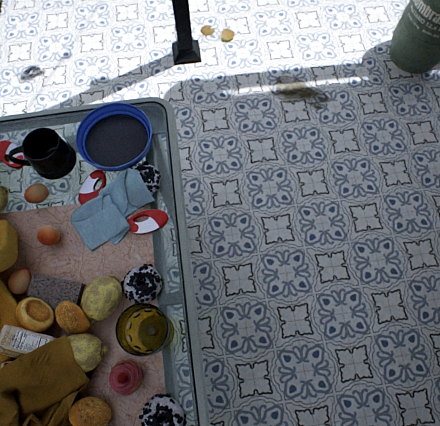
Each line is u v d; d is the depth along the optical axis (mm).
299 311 1526
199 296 1548
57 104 1866
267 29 2021
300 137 1794
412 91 1883
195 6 2082
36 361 667
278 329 1503
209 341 1489
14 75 1931
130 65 1944
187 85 1897
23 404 672
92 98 1876
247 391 1426
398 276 1570
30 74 1930
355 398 1414
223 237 1631
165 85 1898
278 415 1397
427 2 1560
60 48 1988
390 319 1512
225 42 1991
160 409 677
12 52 1984
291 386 1431
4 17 2072
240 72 1923
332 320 1513
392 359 1460
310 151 1768
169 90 1888
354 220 1654
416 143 1782
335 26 2029
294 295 1547
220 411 1403
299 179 1721
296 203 1681
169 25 2035
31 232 826
